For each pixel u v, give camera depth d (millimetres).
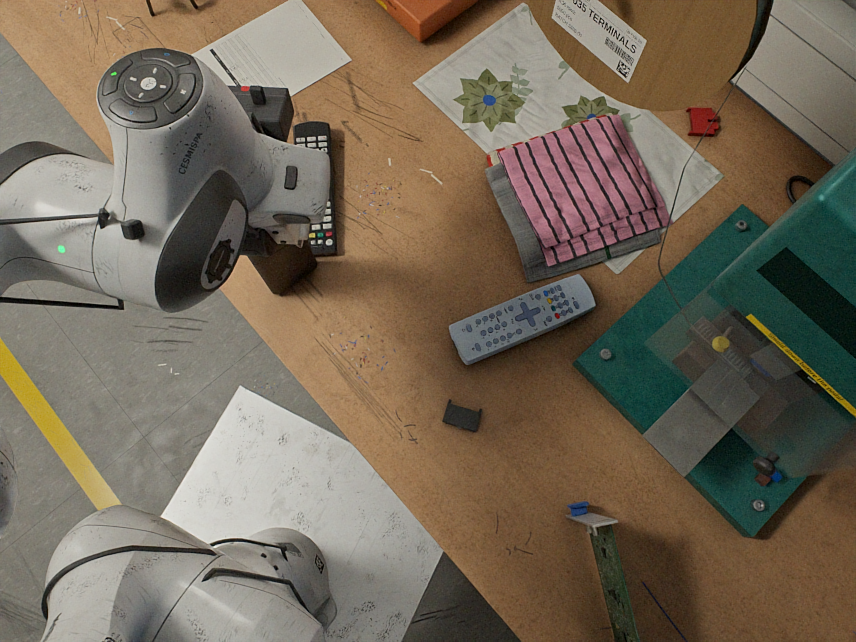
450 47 976
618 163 890
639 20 490
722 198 902
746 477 762
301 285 856
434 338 836
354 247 874
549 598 742
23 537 1556
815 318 488
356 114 938
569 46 572
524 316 822
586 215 864
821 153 873
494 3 1002
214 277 489
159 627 518
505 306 827
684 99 508
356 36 980
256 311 845
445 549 757
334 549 902
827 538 766
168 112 424
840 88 789
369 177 907
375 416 804
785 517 773
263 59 964
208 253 461
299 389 1673
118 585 504
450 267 866
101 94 430
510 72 962
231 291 853
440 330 839
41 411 1649
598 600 742
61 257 454
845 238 416
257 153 535
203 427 1641
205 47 970
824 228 424
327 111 939
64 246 449
